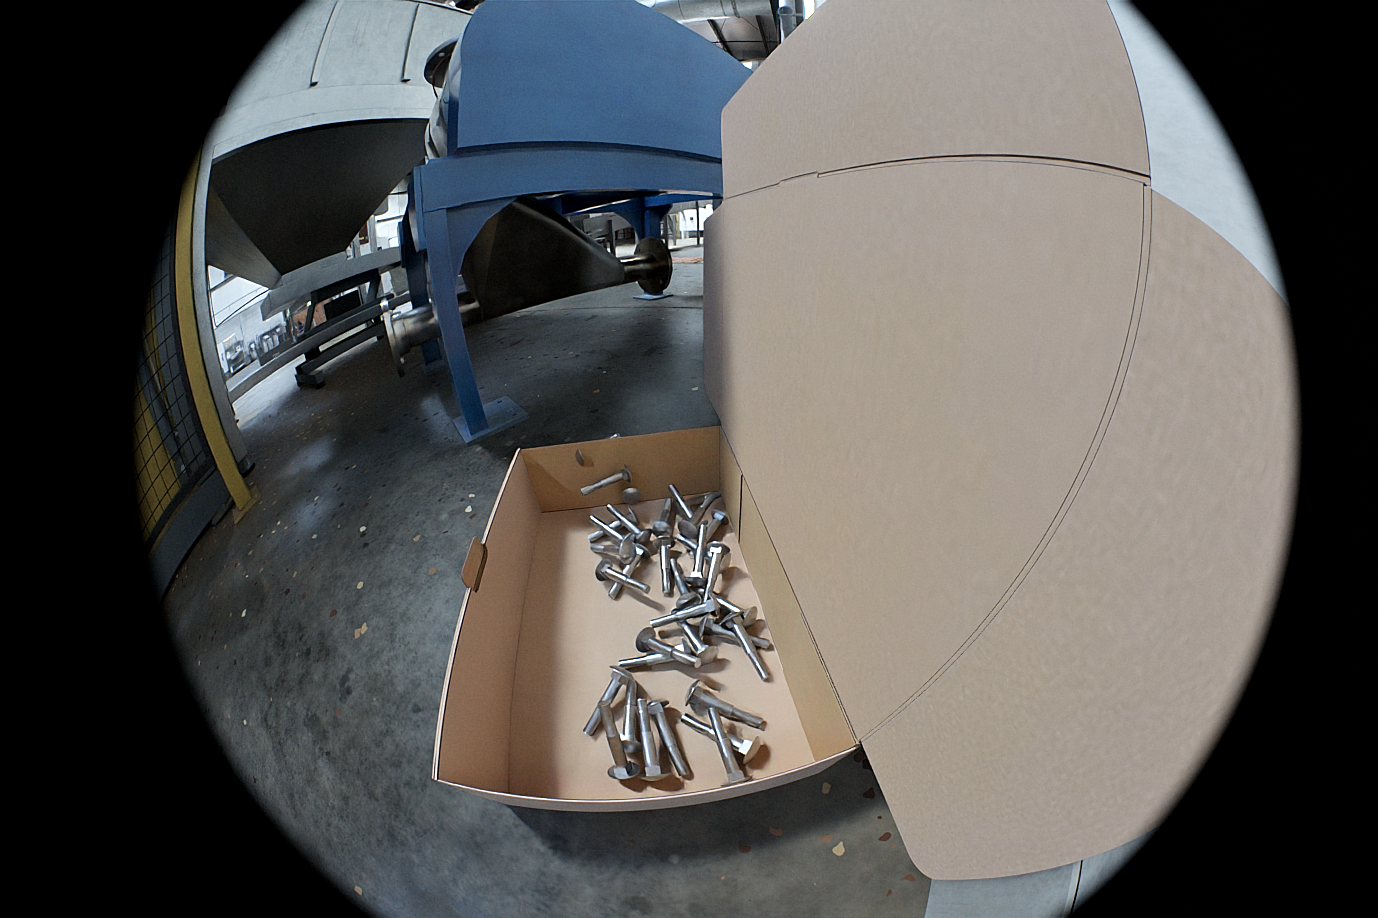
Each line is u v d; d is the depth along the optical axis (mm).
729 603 319
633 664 268
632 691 245
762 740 217
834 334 156
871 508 139
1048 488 59
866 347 133
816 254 160
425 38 556
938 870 52
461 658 180
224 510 262
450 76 306
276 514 337
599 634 299
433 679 224
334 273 951
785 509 242
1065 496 54
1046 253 51
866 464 141
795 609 234
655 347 1004
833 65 99
